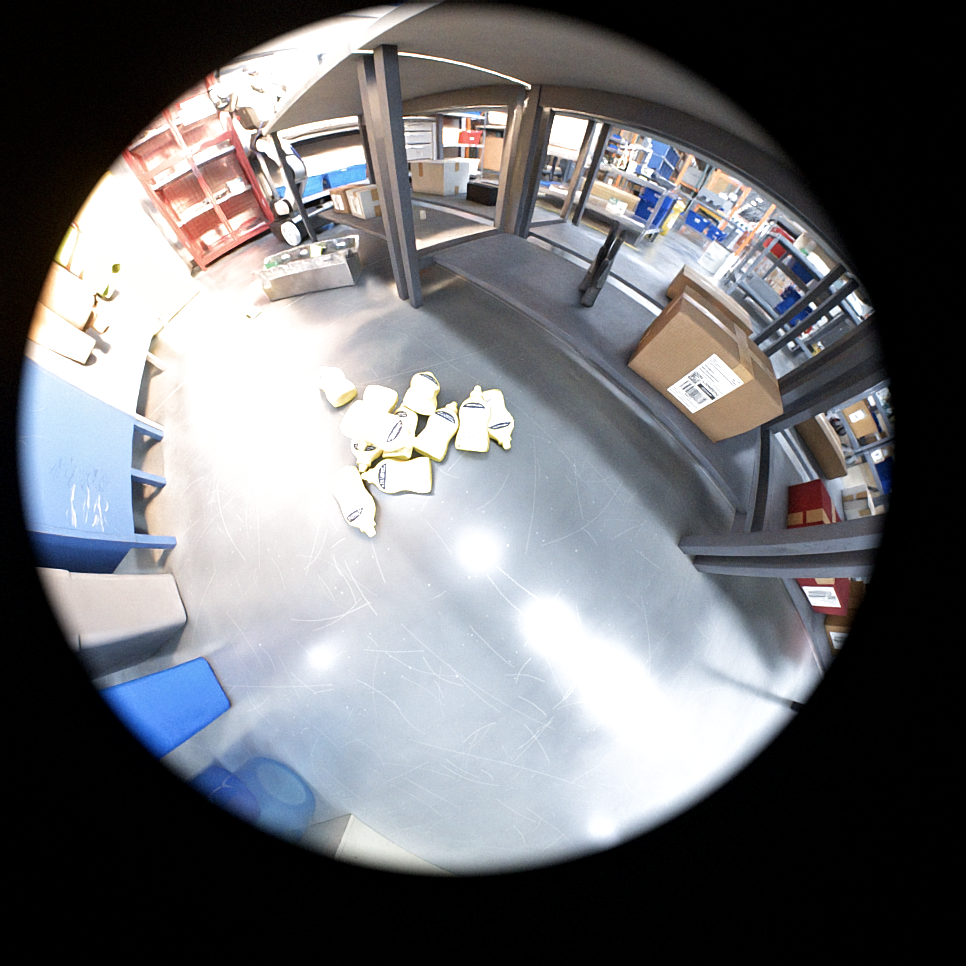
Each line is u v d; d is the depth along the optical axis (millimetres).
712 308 356
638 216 1731
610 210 1513
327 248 886
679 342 357
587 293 572
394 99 226
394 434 471
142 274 643
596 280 503
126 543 270
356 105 484
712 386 347
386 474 515
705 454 402
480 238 872
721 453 404
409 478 516
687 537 476
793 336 456
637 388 472
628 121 249
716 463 392
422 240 781
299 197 941
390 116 260
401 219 527
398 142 327
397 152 349
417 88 373
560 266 719
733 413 333
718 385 334
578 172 792
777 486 360
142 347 590
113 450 330
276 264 864
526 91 341
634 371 494
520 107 384
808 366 284
